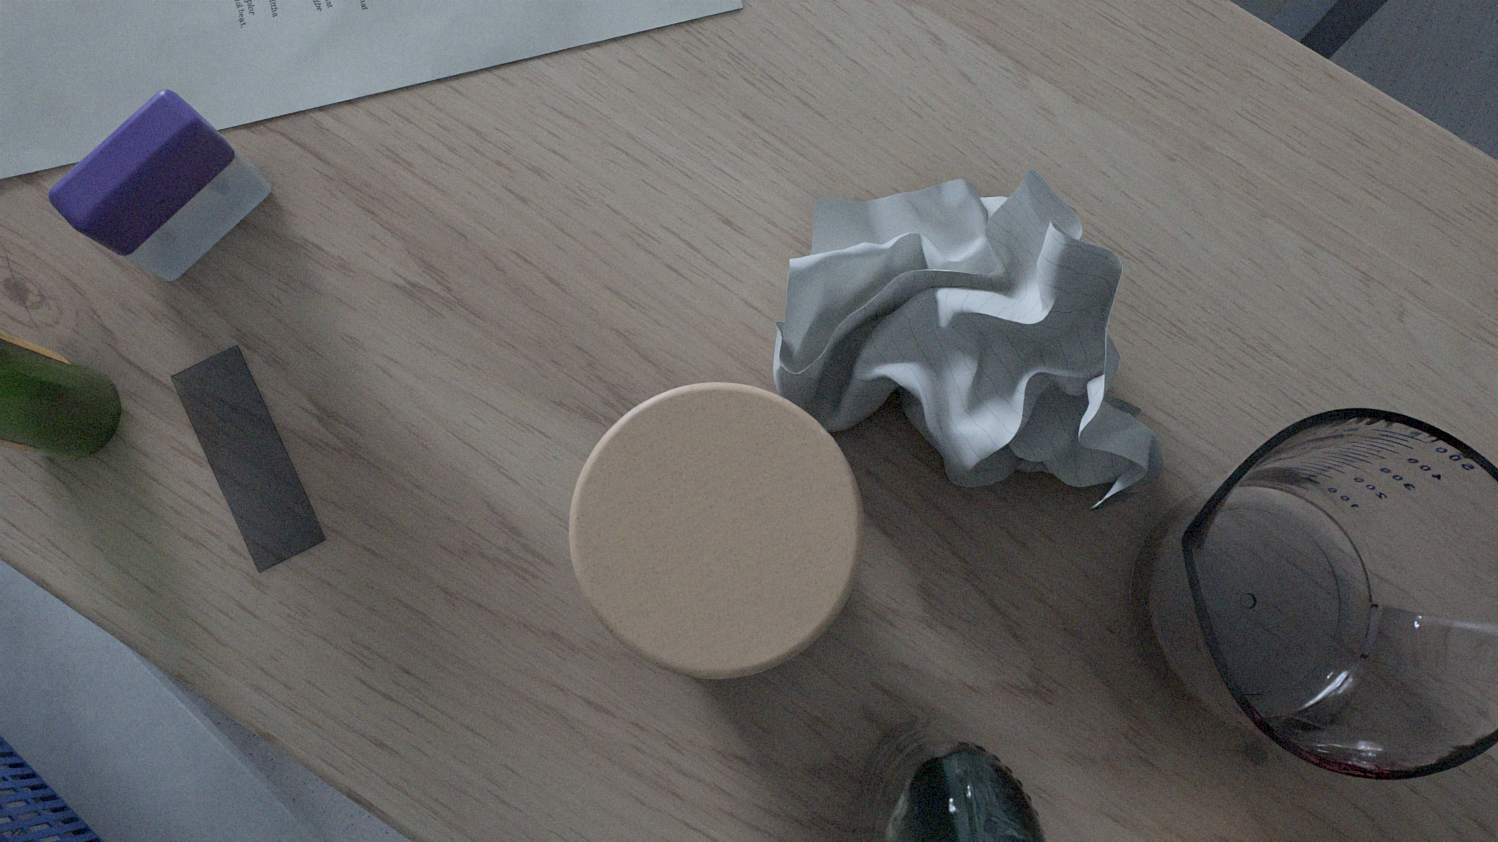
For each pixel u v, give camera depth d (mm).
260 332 496
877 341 462
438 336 496
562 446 490
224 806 991
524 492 488
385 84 508
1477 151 503
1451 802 472
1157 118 505
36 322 497
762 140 505
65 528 488
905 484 488
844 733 477
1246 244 499
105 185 431
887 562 484
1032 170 429
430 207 502
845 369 477
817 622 286
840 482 290
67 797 993
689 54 509
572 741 477
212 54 510
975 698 478
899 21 511
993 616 482
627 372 494
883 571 484
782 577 288
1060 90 507
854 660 480
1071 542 485
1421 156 503
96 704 1002
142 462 490
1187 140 504
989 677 479
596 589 288
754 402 292
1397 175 502
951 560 484
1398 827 471
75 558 486
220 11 512
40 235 502
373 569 485
